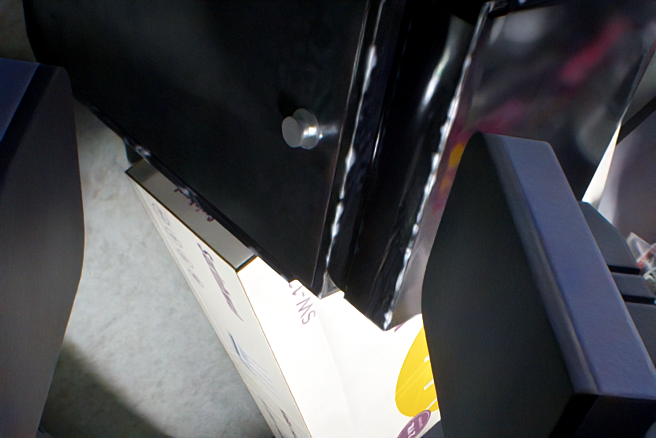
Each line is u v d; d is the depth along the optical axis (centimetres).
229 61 14.2
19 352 5.7
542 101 13.3
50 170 6.2
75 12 17.4
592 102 14.7
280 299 25.0
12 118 5.5
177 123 16.3
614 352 5.0
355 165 13.3
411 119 12.3
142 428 37.3
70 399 32.2
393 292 14.4
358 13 11.5
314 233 14.6
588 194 37.7
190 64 15.1
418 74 11.8
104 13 16.5
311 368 29.7
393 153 12.9
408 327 33.5
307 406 31.7
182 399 38.0
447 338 7.4
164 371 35.5
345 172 13.3
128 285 30.0
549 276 5.5
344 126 12.8
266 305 24.7
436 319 7.8
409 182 12.9
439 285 7.8
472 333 6.7
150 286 31.0
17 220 5.3
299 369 29.1
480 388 6.4
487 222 6.5
